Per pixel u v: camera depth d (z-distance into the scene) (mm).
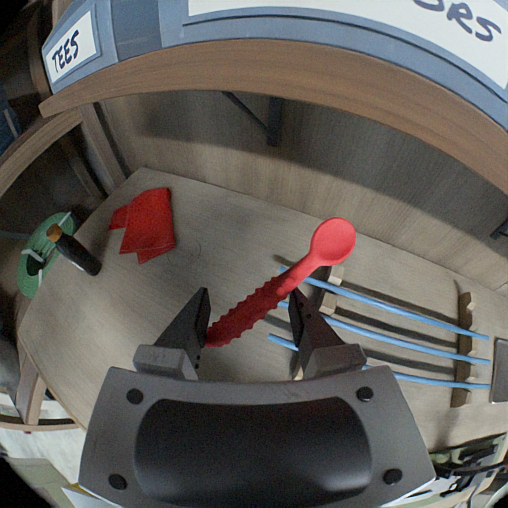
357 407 50
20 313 362
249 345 289
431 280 365
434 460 141
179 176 503
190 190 472
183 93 302
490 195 216
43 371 187
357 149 288
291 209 451
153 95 318
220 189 477
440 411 208
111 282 324
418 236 365
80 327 264
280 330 305
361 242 411
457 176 233
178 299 322
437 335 296
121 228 397
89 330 265
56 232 224
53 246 537
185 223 413
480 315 312
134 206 402
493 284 340
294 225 425
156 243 378
